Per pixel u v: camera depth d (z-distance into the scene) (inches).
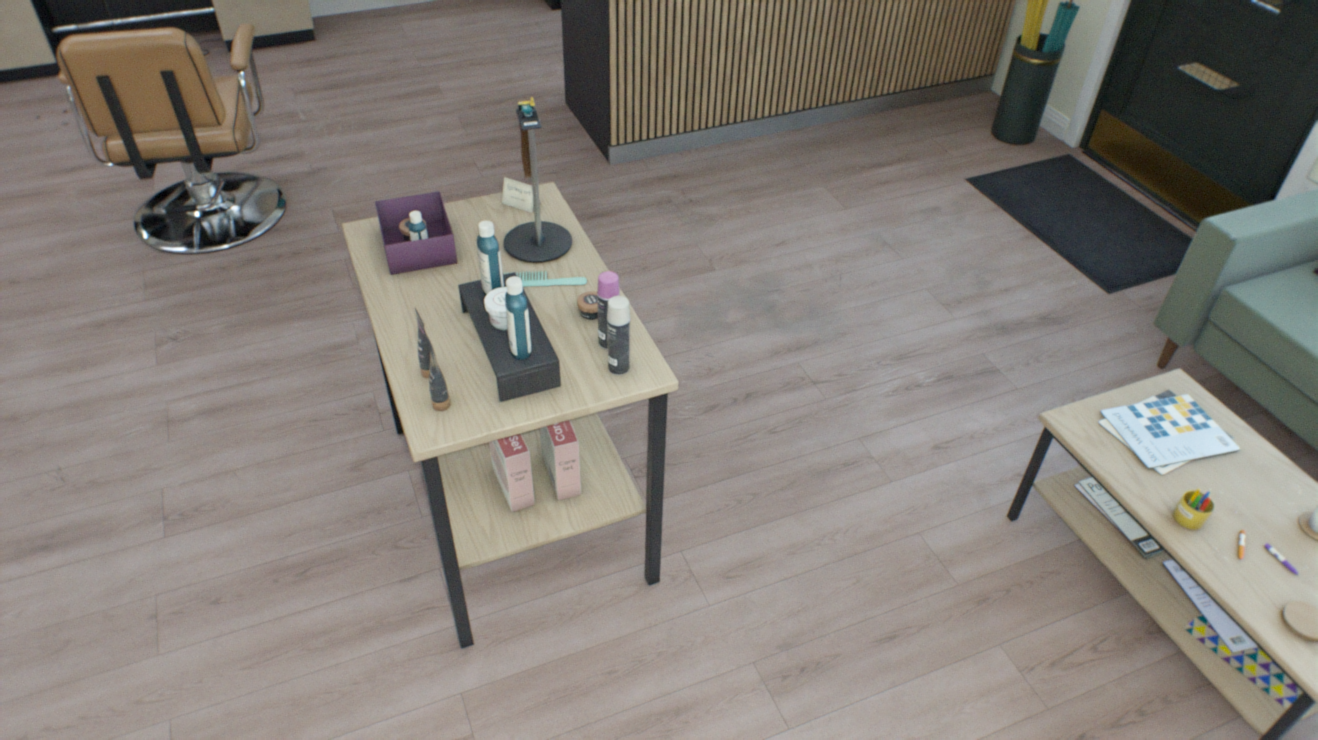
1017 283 146.90
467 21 215.07
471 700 94.62
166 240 148.81
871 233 156.13
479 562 92.87
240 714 93.09
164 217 152.91
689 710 94.30
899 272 148.40
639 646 99.42
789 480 116.59
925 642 100.42
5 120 177.99
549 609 102.50
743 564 107.30
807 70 173.57
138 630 99.67
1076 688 96.86
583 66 170.69
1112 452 97.93
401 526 110.29
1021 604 104.11
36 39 184.36
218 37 206.36
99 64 124.00
